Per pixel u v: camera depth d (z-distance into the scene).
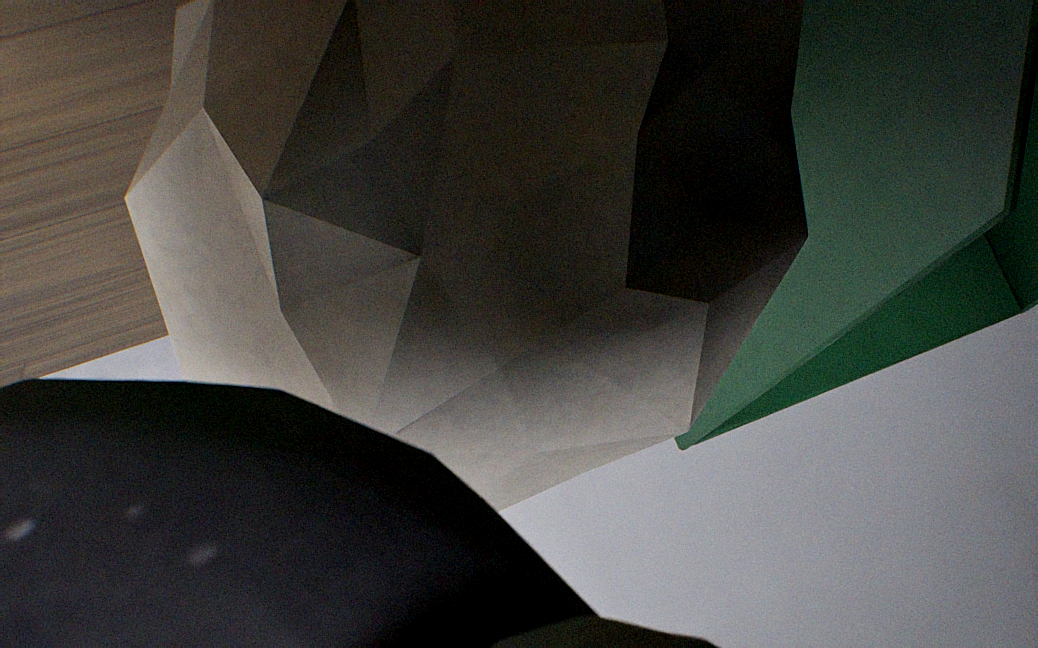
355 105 0.242
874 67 0.359
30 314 0.423
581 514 0.537
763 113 0.264
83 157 0.352
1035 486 0.590
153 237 0.264
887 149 0.364
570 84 0.239
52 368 0.468
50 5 0.290
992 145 0.339
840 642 0.555
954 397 0.587
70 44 0.306
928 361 0.587
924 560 0.571
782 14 0.266
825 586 0.558
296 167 0.240
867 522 0.567
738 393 0.444
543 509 0.533
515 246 0.246
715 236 0.264
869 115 0.365
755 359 0.432
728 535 0.551
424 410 0.255
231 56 0.249
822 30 0.368
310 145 0.240
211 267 0.261
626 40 0.237
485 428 0.262
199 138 0.250
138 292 0.441
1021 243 0.507
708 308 0.261
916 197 0.362
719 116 0.257
